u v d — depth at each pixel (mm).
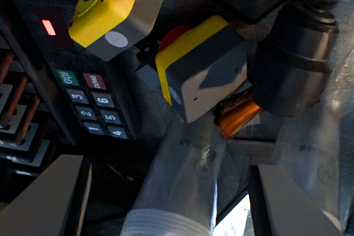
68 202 128
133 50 601
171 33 524
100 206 1068
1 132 624
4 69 570
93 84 622
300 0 475
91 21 452
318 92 465
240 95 546
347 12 473
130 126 694
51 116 684
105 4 433
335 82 558
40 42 582
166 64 490
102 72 601
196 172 571
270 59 454
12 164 695
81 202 135
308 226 125
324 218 128
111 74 604
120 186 952
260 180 144
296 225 125
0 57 573
